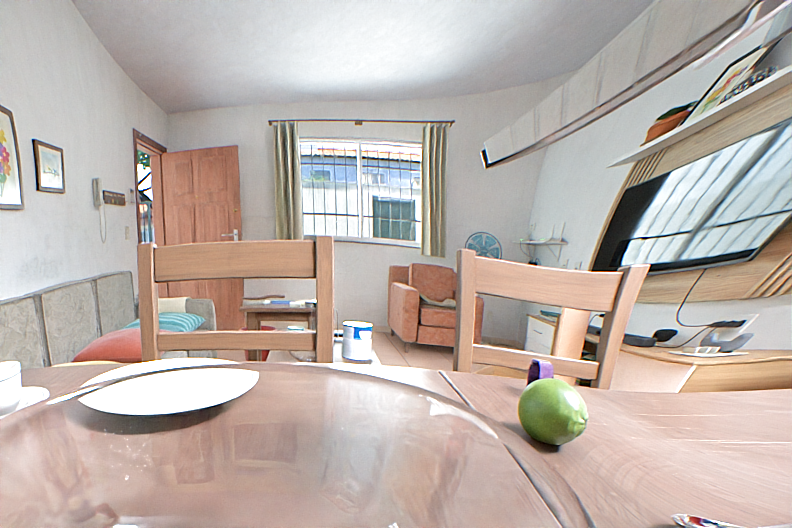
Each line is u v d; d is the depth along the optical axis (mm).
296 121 3397
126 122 2805
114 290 2269
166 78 2800
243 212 4125
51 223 2149
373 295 4343
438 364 3362
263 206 4062
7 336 1417
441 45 2507
